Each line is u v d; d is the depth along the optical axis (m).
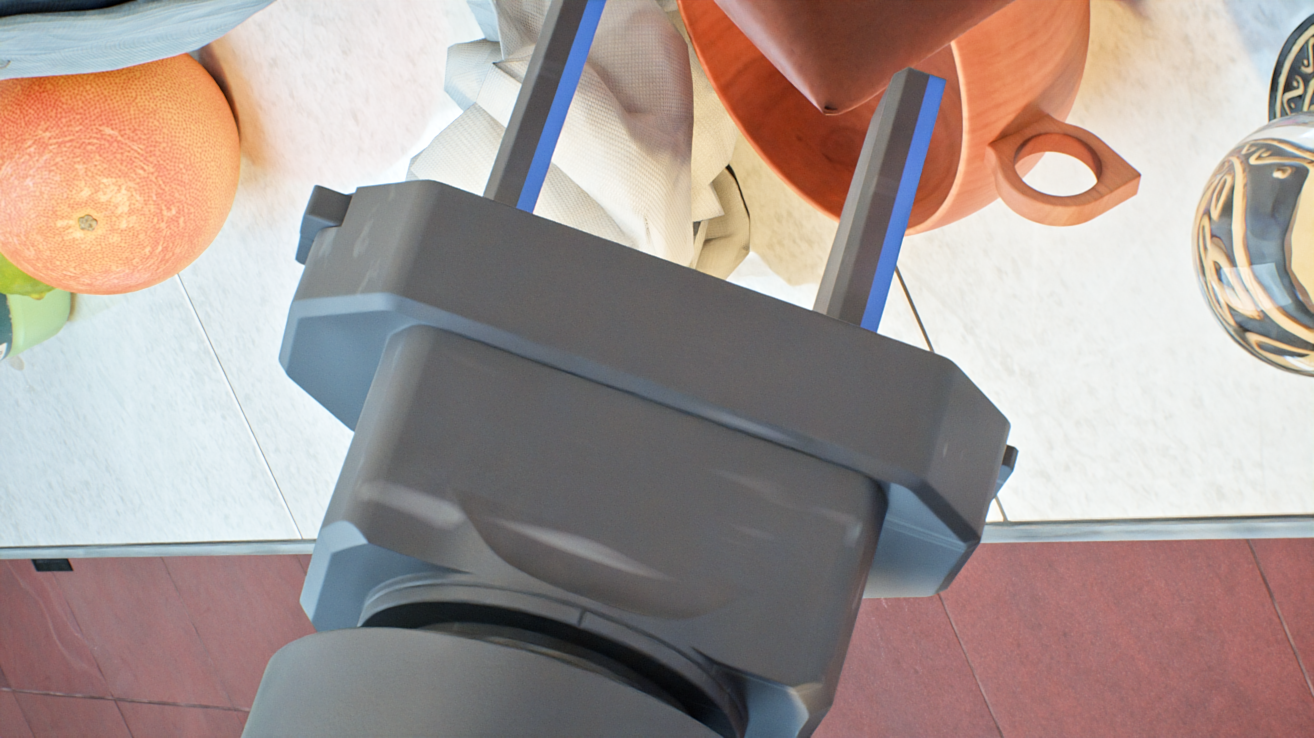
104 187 1.309
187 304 1.490
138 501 1.649
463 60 0.977
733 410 0.593
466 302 0.592
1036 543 2.908
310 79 1.294
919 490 0.597
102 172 1.307
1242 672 2.751
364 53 1.249
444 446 0.584
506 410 0.589
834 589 0.587
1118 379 0.965
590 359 0.592
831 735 3.351
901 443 0.596
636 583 0.579
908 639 3.151
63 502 1.737
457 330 0.592
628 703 0.553
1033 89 0.864
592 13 0.637
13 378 1.715
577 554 0.580
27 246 1.328
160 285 1.505
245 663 4.574
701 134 0.999
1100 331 0.962
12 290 1.492
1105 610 2.869
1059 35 0.865
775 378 0.597
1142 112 0.904
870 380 0.600
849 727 3.314
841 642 0.588
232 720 4.714
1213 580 2.727
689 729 0.557
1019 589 2.962
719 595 0.582
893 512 0.605
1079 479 1.002
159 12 1.161
